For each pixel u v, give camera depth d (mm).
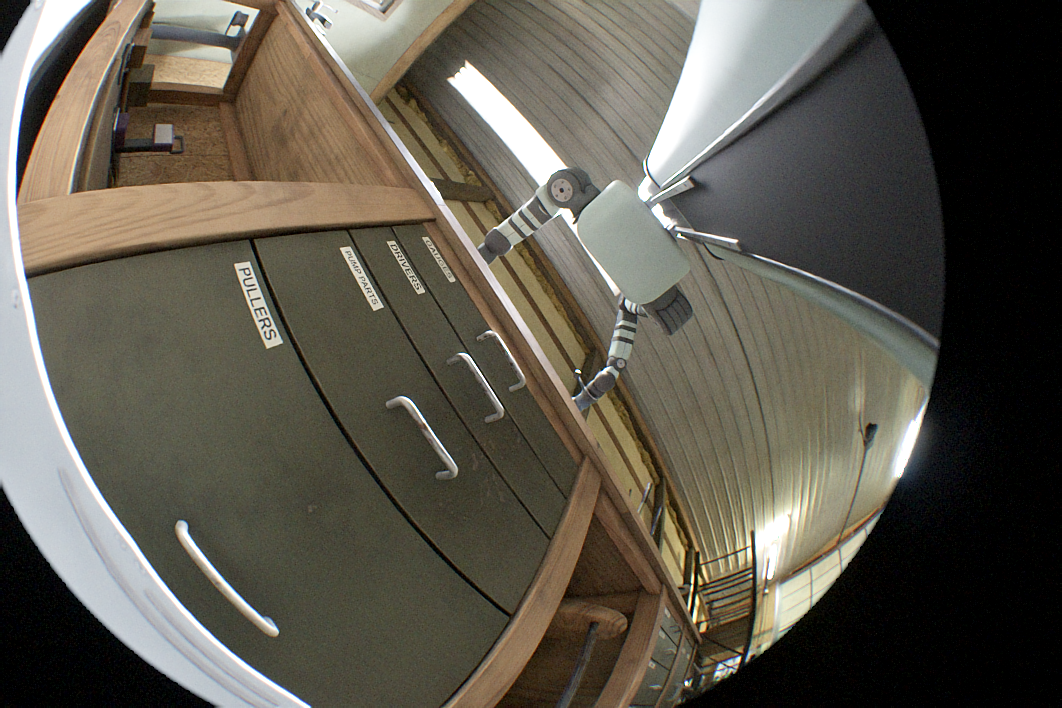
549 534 351
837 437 1410
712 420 2848
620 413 3137
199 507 132
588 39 3242
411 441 321
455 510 294
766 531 1861
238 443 194
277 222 351
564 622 326
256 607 97
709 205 227
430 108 4066
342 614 135
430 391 388
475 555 262
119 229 182
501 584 246
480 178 3857
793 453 1998
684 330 3065
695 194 247
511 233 880
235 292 272
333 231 428
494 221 3612
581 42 3291
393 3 1823
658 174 338
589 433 562
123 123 409
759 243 156
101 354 131
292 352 286
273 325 286
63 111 120
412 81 4400
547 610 232
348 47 2047
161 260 218
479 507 317
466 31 3946
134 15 245
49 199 106
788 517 1631
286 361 276
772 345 2455
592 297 3570
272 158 1021
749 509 2251
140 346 167
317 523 194
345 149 784
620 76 3147
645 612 342
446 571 228
